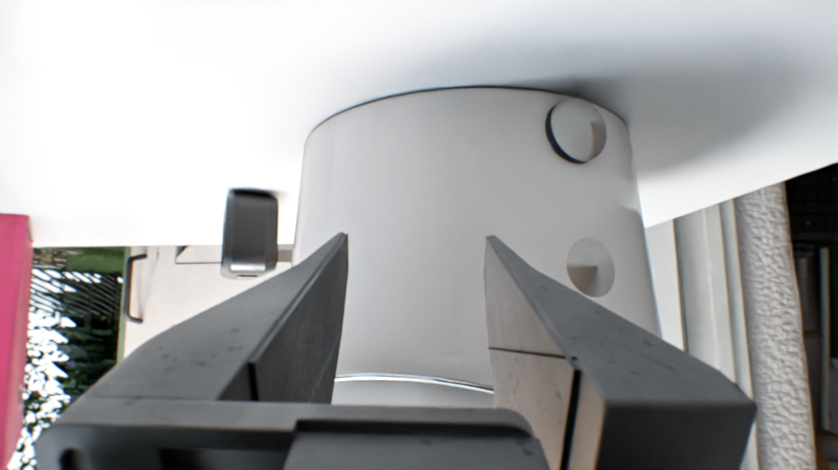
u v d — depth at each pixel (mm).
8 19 165
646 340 75
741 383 852
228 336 74
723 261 867
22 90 220
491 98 218
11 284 503
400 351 201
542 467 51
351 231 225
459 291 200
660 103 241
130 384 61
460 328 197
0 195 429
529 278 101
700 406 60
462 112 217
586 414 65
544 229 208
